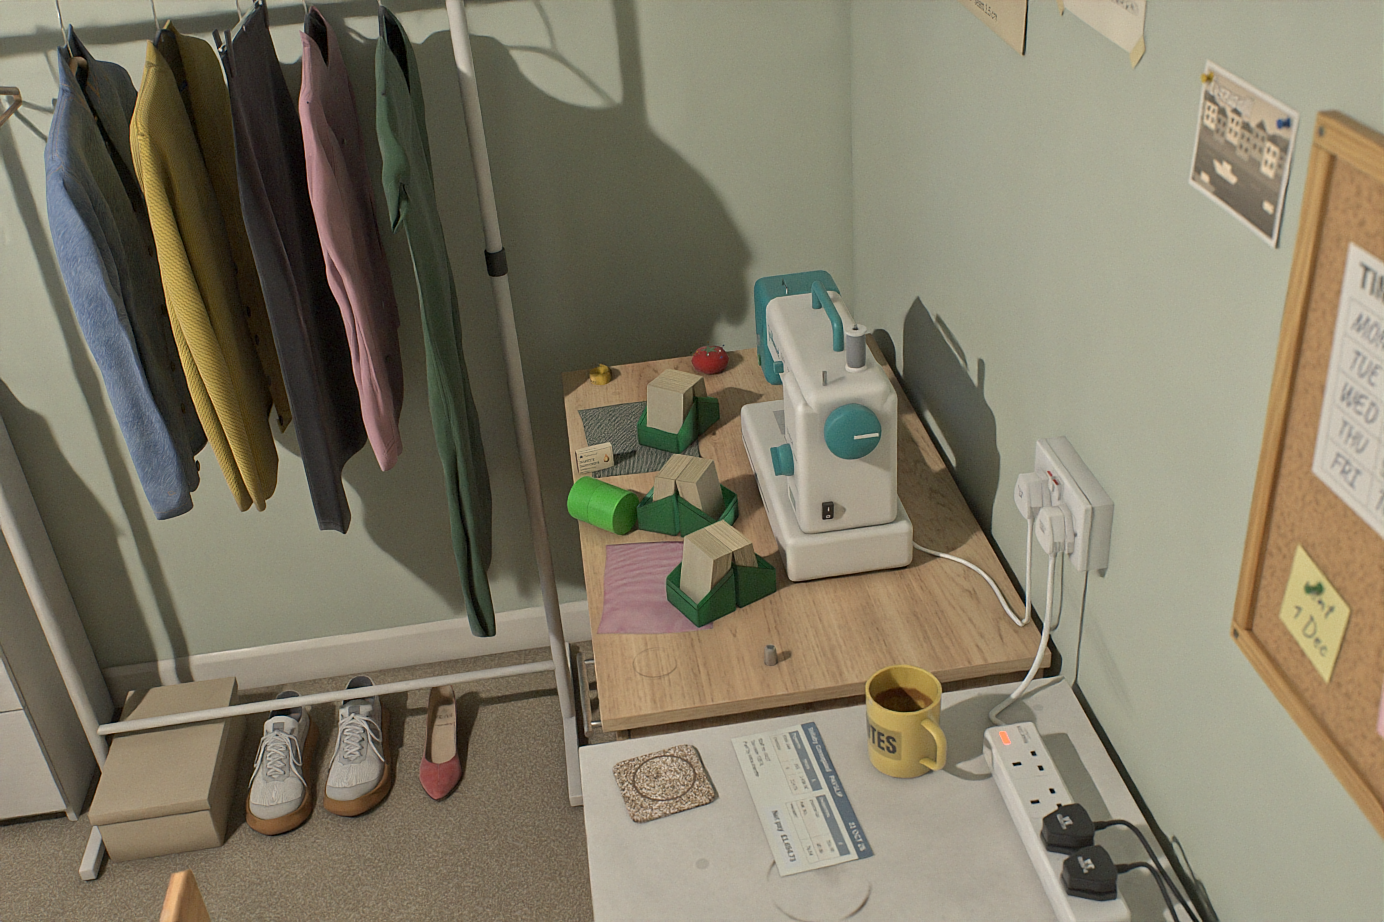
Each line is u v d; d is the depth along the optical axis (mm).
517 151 2383
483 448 2609
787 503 1853
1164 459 1306
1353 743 1018
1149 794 1457
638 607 1805
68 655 2462
